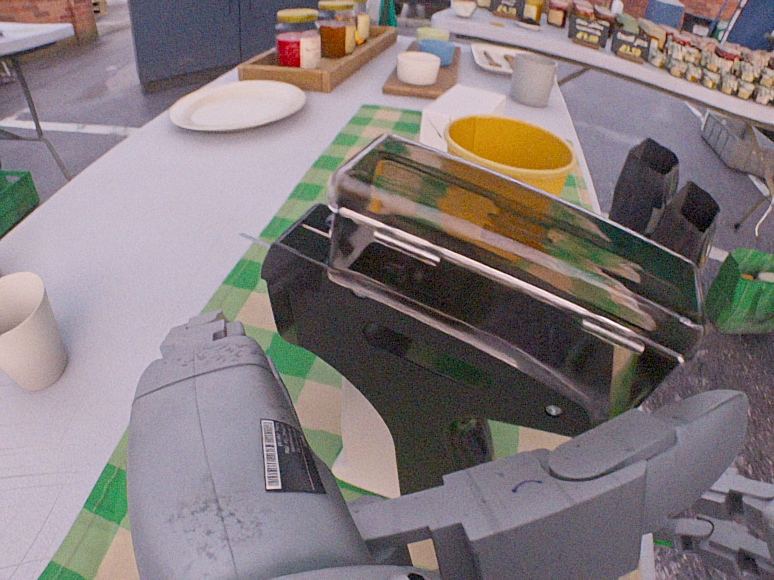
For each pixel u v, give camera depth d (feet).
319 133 1.817
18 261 1.152
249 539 0.187
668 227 3.907
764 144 8.720
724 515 0.742
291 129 1.840
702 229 4.385
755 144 4.728
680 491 0.262
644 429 0.271
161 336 0.990
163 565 0.177
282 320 0.527
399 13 17.407
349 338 0.490
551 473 0.268
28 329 0.733
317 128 1.855
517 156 1.202
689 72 3.734
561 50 4.086
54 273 1.122
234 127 1.704
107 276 1.126
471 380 0.451
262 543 0.186
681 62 3.851
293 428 0.263
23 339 0.730
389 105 2.100
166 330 1.005
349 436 0.649
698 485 0.270
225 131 1.793
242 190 1.464
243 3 9.023
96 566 0.593
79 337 0.962
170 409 0.260
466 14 4.398
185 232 1.284
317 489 0.224
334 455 0.808
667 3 19.341
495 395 0.448
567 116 2.229
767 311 4.255
